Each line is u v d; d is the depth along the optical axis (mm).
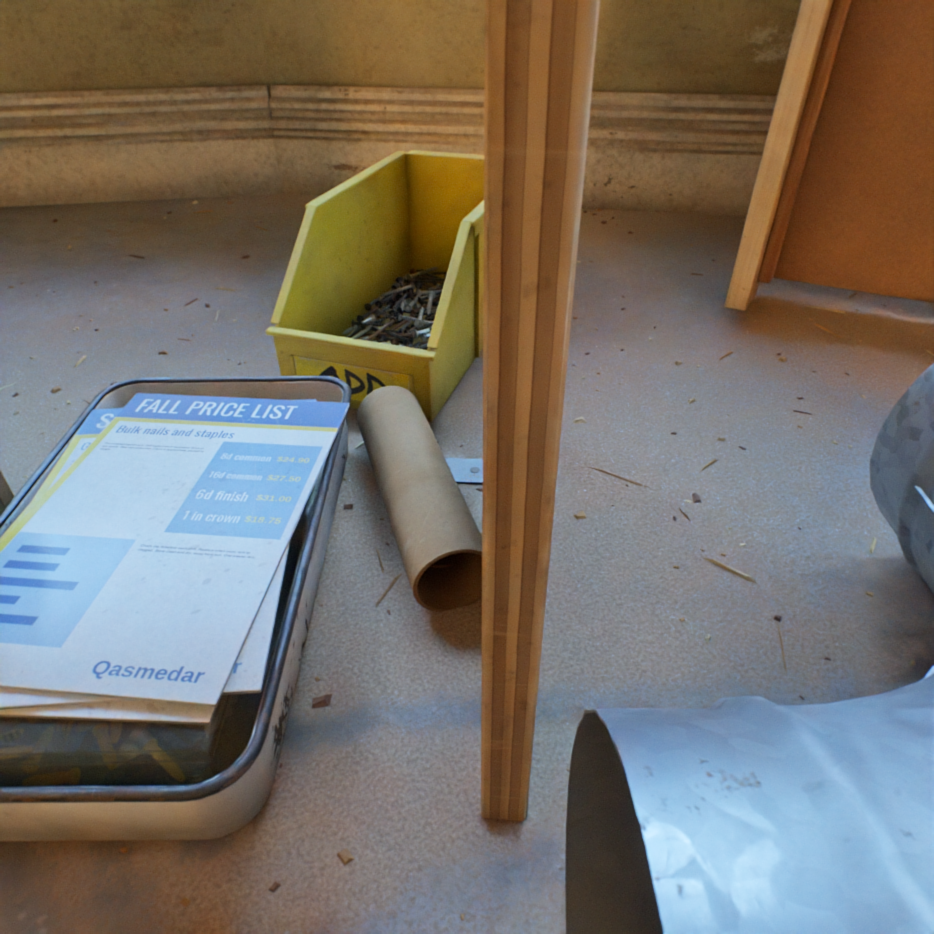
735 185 876
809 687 333
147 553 326
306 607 349
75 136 926
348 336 588
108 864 273
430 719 322
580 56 117
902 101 585
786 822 126
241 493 361
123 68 907
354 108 916
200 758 285
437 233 707
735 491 451
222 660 277
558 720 321
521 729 243
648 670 342
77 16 867
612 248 809
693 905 113
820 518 430
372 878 267
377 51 888
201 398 437
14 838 273
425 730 317
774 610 371
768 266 640
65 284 742
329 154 954
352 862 272
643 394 549
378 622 368
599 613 371
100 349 621
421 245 721
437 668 344
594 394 550
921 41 566
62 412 538
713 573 393
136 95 918
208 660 277
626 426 513
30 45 879
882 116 595
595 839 234
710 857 119
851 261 644
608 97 859
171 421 416
